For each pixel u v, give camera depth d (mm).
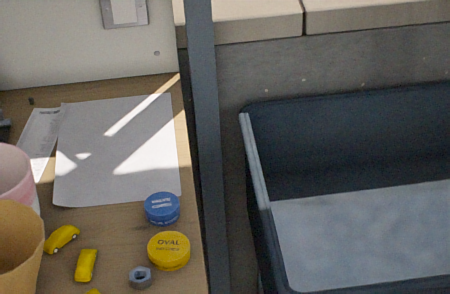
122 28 1447
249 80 1593
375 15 1519
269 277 1408
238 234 1887
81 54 1473
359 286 1209
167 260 1110
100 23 1435
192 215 1211
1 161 1199
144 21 1432
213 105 1533
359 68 1605
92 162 1322
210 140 1590
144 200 1243
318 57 1575
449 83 1618
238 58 1555
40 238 1051
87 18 1425
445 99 1628
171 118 1408
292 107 1596
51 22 1421
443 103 1634
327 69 1597
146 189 1262
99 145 1358
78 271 1110
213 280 1875
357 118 1635
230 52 1544
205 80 1492
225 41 1518
